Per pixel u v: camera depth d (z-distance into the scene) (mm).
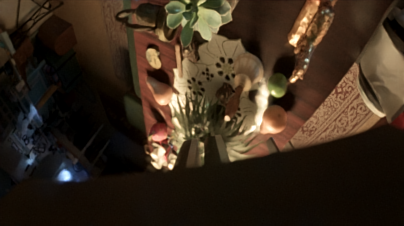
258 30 404
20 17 1385
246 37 429
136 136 2932
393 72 247
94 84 2485
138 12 425
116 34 1574
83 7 1539
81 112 3739
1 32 1010
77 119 3202
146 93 793
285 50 403
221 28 444
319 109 1122
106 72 2103
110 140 3907
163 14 388
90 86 2602
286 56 411
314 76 406
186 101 560
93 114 3370
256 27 402
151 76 699
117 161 4937
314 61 384
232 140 523
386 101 272
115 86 2214
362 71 335
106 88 2373
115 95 2372
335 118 1098
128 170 4890
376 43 287
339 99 1004
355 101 951
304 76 419
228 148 565
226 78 540
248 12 388
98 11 1489
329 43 342
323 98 428
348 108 1004
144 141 2900
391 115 257
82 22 1696
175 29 457
